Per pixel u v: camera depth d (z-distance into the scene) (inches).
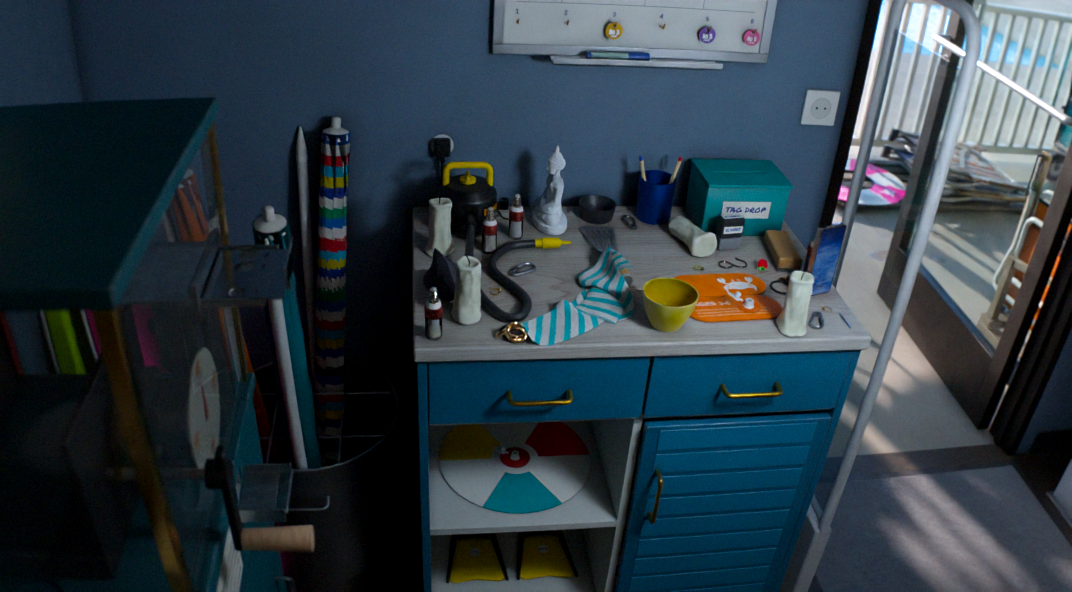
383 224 77.76
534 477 75.39
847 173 176.45
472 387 61.42
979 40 53.50
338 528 74.21
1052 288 96.47
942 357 118.04
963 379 112.62
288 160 73.38
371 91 71.02
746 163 76.05
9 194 35.20
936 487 99.48
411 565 87.01
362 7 67.16
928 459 104.25
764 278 69.12
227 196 74.45
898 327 65.49
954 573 87.90
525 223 74.79
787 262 69.59
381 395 81.21
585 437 80.53
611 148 76.29
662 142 76.51
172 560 37.22
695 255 71.11
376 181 75.44
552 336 60.48
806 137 77.74
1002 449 106.21
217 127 70.97
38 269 30.10
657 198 74.43
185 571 38.26
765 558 75.69
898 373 119.71
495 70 71.30
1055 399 100.98
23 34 55.61
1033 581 86.71
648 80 73.23
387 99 71.56
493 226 68.57
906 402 114.05
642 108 74.57
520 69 71.50
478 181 71.43
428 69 70.59
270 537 44.15
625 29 70.10
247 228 76.34
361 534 76.33
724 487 69.91
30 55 57.04
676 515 71.12
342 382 80.58
